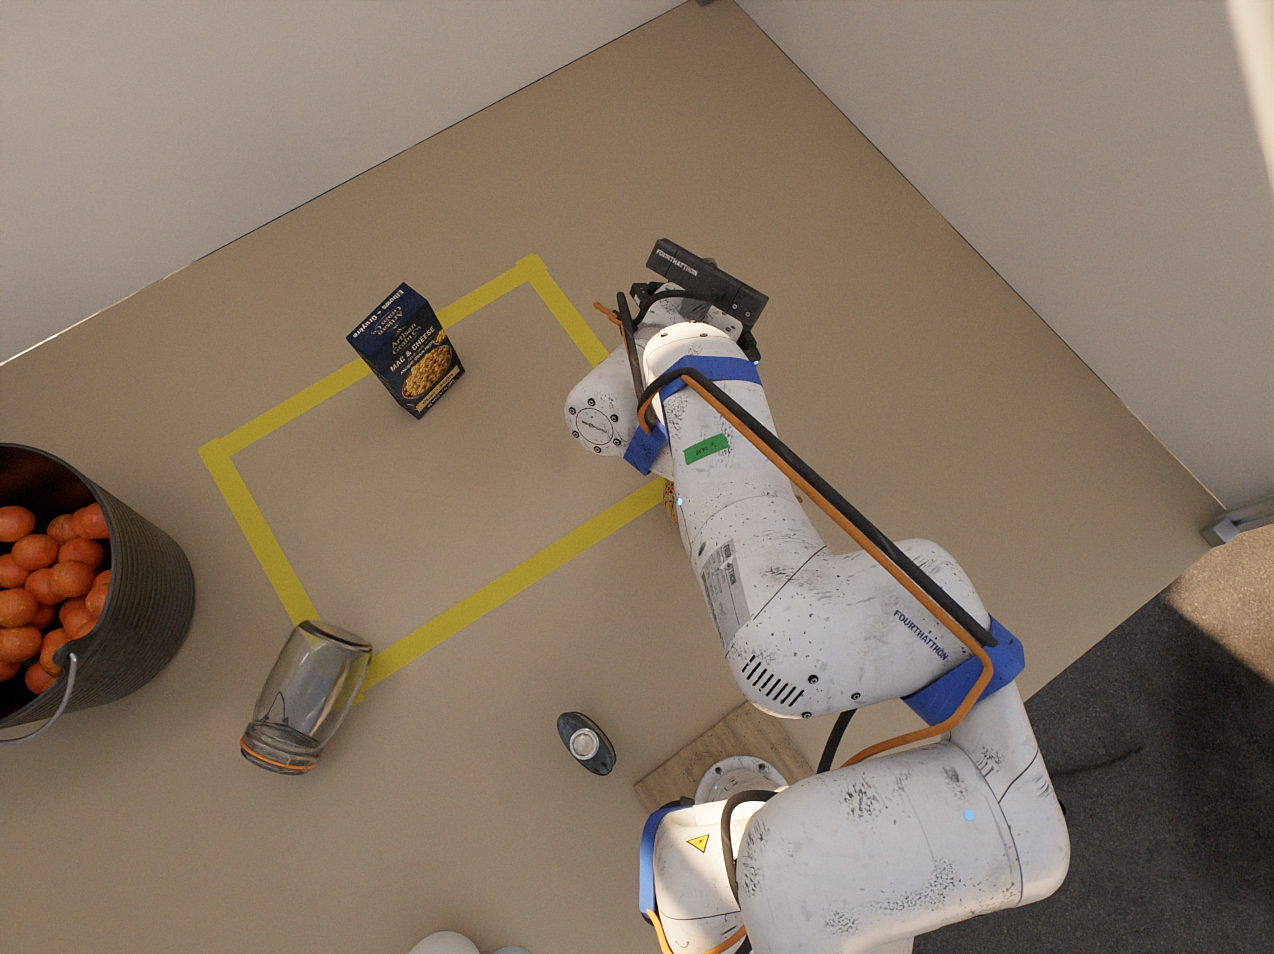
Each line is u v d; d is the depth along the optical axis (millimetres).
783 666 376
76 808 929
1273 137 743
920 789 372
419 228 1195
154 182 1031
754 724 942
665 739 953
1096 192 943
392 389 1005
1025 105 960
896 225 1195
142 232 1082
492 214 1203
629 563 1024
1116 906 1578
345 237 1190
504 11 1138
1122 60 826
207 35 917
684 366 515
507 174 1227
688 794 916
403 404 1061
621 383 624
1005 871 355
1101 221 960
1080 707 1704
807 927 348
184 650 989
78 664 771
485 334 1135
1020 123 981
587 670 980
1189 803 1641
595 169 1230
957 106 1053
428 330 958
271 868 907
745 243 1185
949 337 1132
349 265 1174
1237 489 1013
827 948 350
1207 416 989
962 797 366
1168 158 843
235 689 973
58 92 872
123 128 948
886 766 391
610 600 1008
